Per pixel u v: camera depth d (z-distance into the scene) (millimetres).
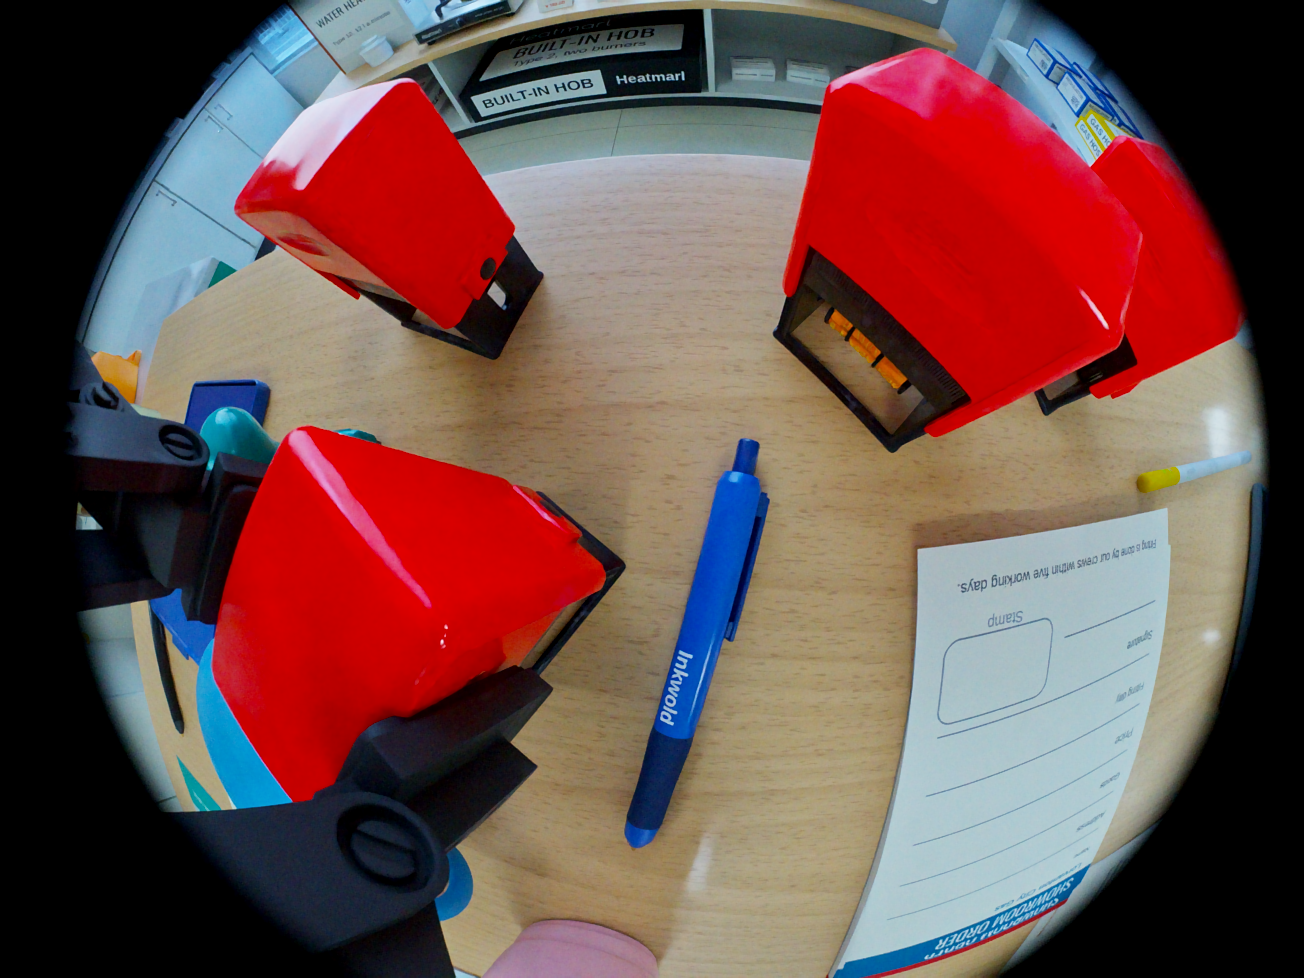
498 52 901
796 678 120
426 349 147
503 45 908
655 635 126
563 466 135
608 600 129
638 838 107
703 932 107
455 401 142
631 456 133
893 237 59
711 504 129
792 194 139
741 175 142
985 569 109
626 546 130
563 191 150
